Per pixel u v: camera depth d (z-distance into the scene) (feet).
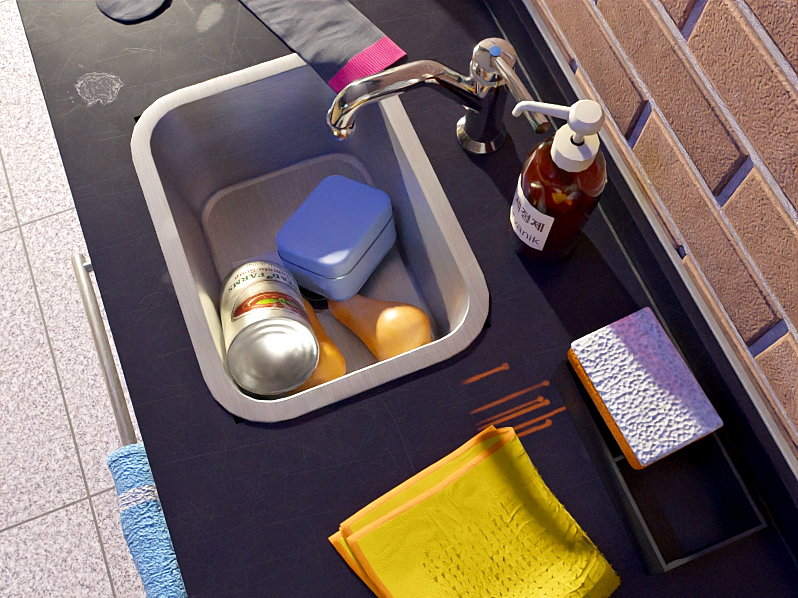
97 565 4.883
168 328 2.304
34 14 2.708
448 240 2.399
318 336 2.624
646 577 2.063
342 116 2.121
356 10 2.711
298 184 3.021
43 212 5.752
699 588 2.053
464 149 2.517
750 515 2.009
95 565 4.883
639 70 2.061
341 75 2.629
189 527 2.104
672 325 2.274
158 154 2.589
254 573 2.064
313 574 2.063
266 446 2.182
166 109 2.563
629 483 2.136
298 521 2.111
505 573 2.037
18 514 4.991
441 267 2.533
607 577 2.006
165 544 2.325
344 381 2.240
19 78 6.168
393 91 2.100
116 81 2.611
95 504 5.014
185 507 2.123
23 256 5.626
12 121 6.028
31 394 5.268
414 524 2.077
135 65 2.634
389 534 2.067
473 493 2.106
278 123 2.819
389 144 2.644
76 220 5.729
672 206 2.150
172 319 2.314
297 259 2.658
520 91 2.091
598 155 2.023
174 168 2.717
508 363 2.269
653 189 2.238
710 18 1.717
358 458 2.171
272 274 2.521
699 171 1.967
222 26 2.692
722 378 2.109
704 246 2.068
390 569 2.037
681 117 1.957
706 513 2.108
